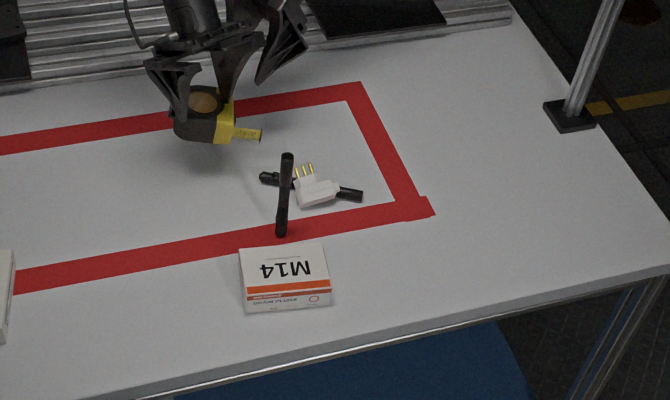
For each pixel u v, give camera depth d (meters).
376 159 1.288
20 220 1.151
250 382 1.671
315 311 1.107
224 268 1.135
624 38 2.872
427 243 1.197
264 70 1.175
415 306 1.128
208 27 1.064
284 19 1.132
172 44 1.069
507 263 1.189
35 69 1.291
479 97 1.399
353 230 1.198
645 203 1.287
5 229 1.139
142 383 1.020
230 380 1.094
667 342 2.115
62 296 1.083
